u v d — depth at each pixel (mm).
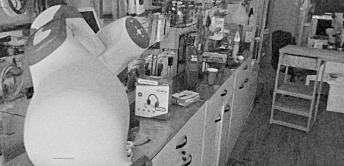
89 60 429
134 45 660
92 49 623
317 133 4447
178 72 3040
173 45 2816
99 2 1673
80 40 612
